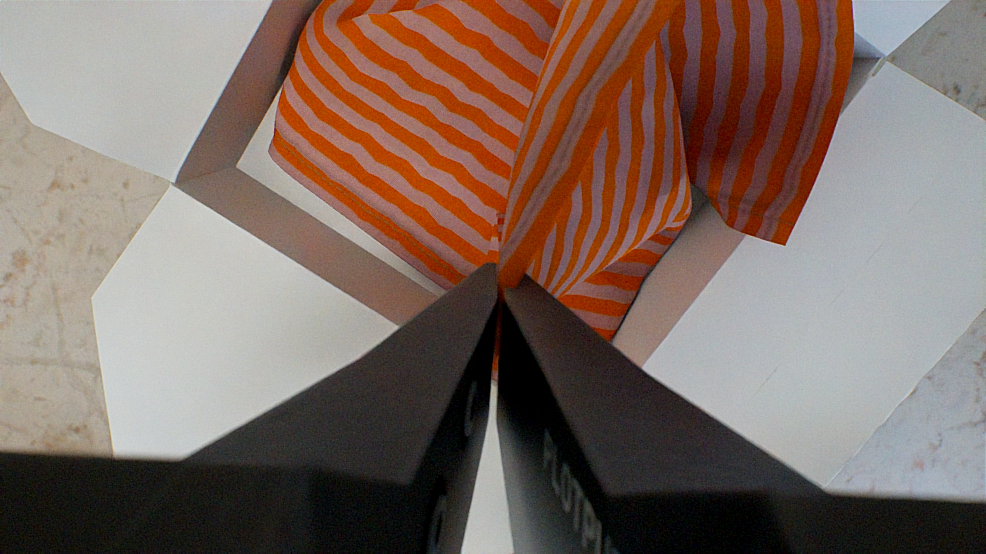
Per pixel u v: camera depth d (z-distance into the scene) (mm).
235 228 199
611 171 171
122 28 174
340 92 207
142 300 192
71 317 244
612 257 175
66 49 171
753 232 197
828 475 186
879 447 254
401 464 51
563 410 60
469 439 78
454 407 64
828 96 192
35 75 170
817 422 190
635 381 67
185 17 178
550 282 150
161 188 231
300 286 202
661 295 223
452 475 68
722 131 210
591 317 228
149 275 193
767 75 203
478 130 219
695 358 204
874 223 187
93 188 232
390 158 223
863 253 188
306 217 230
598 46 119
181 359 194
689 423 59
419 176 227
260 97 214
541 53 206
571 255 155
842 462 185
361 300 206
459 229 232
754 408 196
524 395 77
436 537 60
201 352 195
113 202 233
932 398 248
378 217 231
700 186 214
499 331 90
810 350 192
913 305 183
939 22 215
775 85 201
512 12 196
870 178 187
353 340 204
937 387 247
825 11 182
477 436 85
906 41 217
